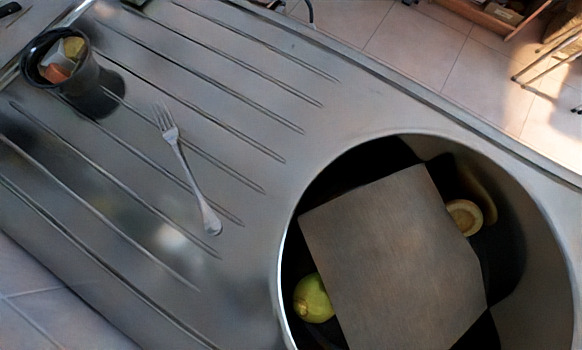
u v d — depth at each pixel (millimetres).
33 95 401
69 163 370
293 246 481
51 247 331
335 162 391
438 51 1428
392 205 401
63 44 373
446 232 418
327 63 411
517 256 401
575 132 1299
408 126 384
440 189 500
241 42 422
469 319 405
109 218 350
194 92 398
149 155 373
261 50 418
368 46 1431
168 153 373
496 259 439
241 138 378
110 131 382
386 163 493
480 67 1403
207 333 313
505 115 1325
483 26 1478
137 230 346
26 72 356
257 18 436
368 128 382
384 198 406
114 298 315
